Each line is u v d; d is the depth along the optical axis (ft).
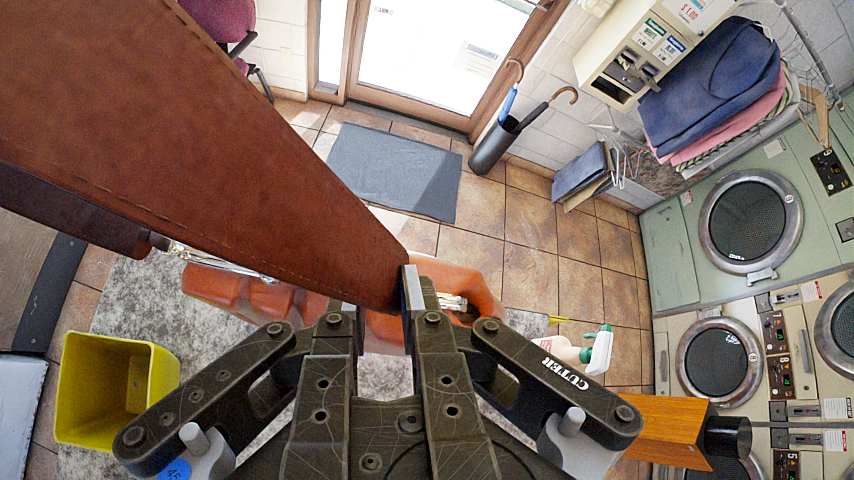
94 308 3.415
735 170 4.990
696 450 3.321
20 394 2.131
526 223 6.708
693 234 6.187
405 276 0.407
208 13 3.631
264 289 0.683
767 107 2.438
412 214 5.922
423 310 0.340
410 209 5.909
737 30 2.512
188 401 0.179
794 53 2.793
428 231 5.889
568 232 7.027
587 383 0.236
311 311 0.680
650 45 3.116
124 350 1.395
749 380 3.894
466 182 6.614
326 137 5.991
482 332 0.302
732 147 3.274
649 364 6.386
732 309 4.784
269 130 0.174
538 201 7.081
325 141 5.949
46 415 2.487
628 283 7.105
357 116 6.428
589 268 6.831
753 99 2.450
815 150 3.412
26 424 2.146
